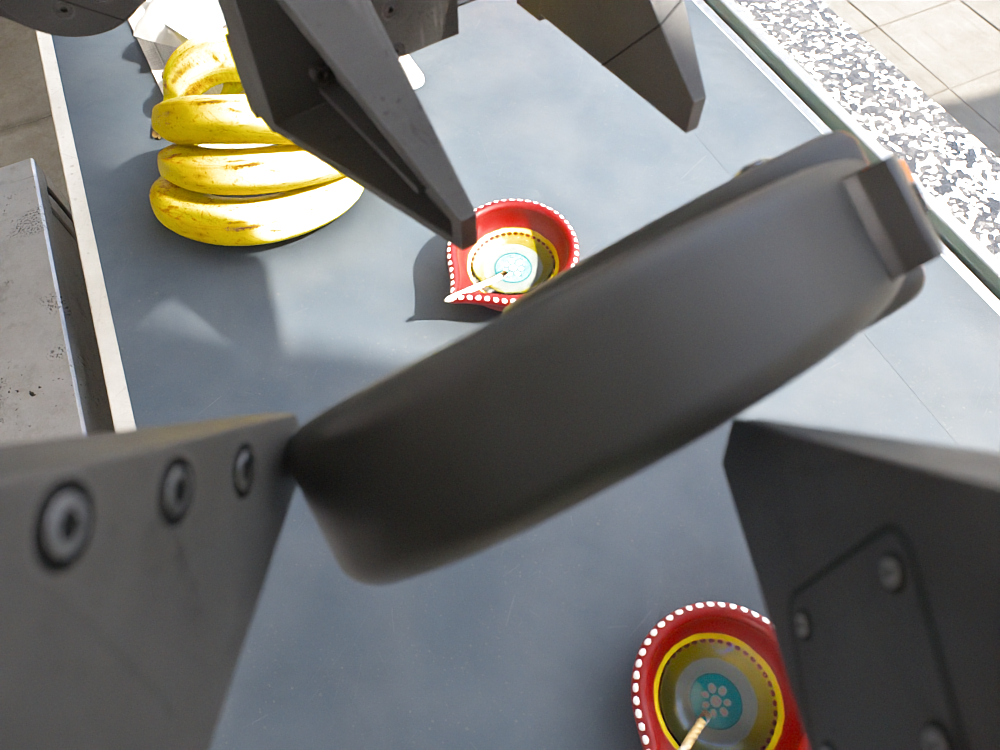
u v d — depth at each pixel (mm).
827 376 414
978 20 1422
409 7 236
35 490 59
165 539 81
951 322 429
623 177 495
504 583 361
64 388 436
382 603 358
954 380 410
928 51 1381
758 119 519
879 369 415
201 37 494
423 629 352
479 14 589
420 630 351
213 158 436
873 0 1462
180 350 436
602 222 476
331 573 367
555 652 345
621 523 375
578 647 345
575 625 350
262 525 113
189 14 523
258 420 114
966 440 392
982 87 1328
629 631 348
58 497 62
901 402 404
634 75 226
